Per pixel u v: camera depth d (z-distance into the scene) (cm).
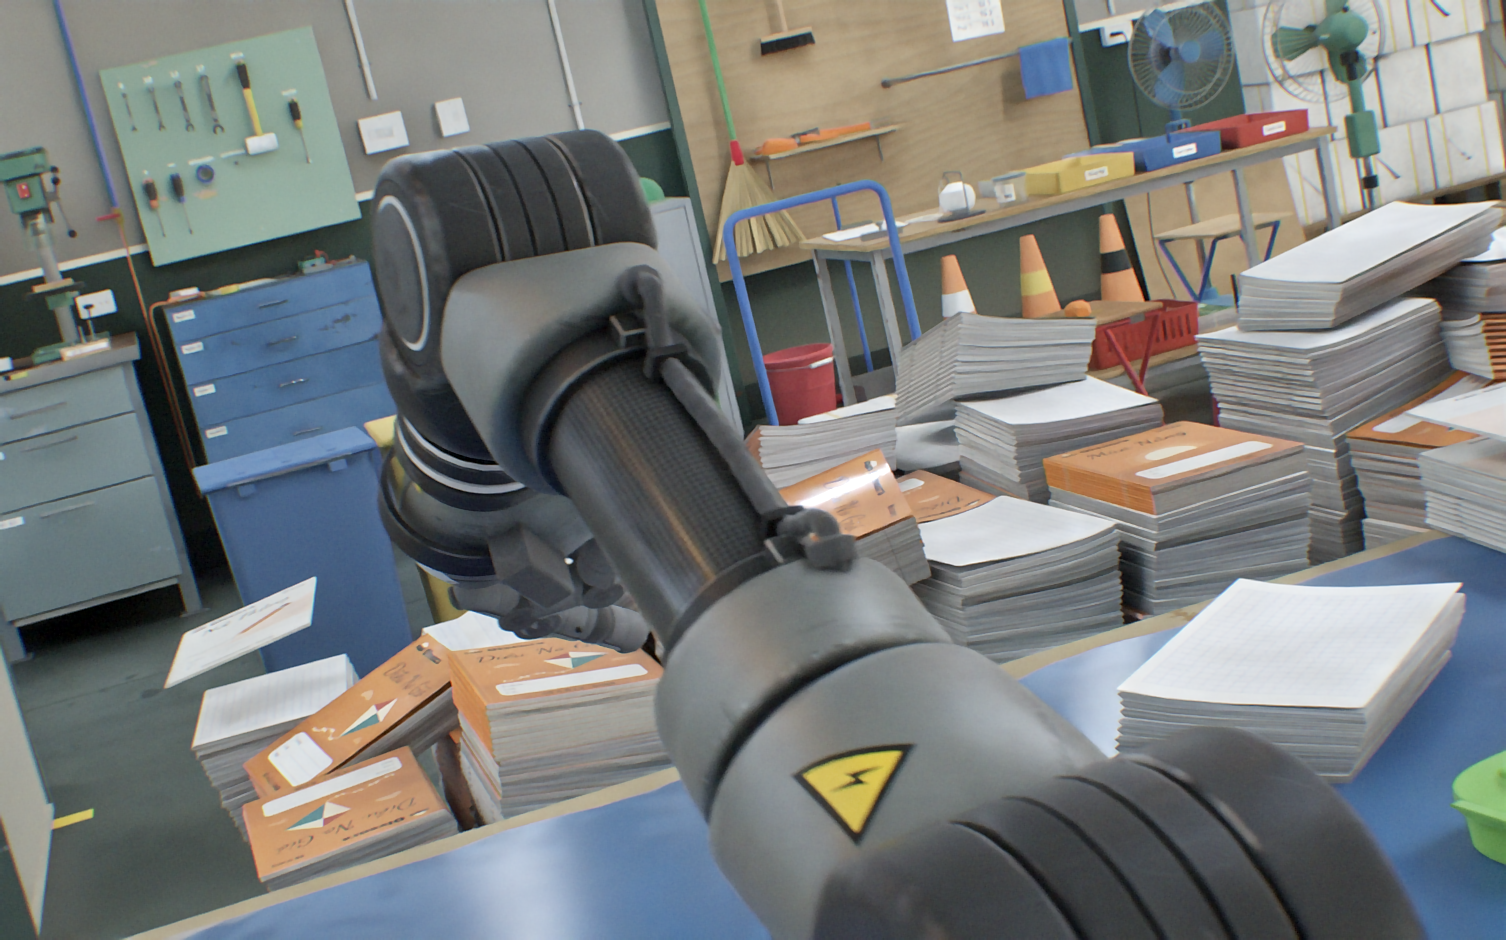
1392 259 232.7
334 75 742.1
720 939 135.9
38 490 660.5
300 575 514.7
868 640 50.7
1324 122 888.3
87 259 726.8
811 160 784.7
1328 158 622.3
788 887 46.7
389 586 522.0
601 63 768.2
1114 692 165.9
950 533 216.1
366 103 746.4
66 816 481.1
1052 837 40.5
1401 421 225.7
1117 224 834.9
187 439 715.1
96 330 730.8
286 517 511.3
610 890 148.6
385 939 149.1
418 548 75.6
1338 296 230.7
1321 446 233.7
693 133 770.6
